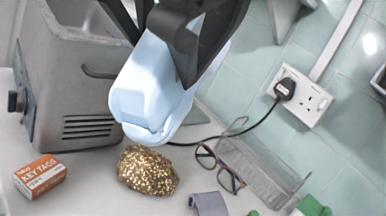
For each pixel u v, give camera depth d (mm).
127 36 179
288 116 615
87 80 330
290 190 602
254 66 678
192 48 114
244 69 700
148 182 392
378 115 461
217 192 444
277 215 497
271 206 516
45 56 284
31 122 325
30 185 283
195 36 112
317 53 557
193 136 625
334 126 533
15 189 290
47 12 309
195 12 99
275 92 570
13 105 342
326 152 546
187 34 106
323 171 550
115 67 347
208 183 497
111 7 157
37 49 316
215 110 772
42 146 344
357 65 492
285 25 578
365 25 471
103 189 370
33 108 314
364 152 483
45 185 302
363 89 485
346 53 508
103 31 487
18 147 349
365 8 466
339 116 525
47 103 310
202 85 806
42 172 310
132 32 179
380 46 451
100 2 162
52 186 321
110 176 400
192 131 643
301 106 548
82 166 388
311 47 567
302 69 586
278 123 634
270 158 649
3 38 1321
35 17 339
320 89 516
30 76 344
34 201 292
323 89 531
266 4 643
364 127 484
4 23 1271
